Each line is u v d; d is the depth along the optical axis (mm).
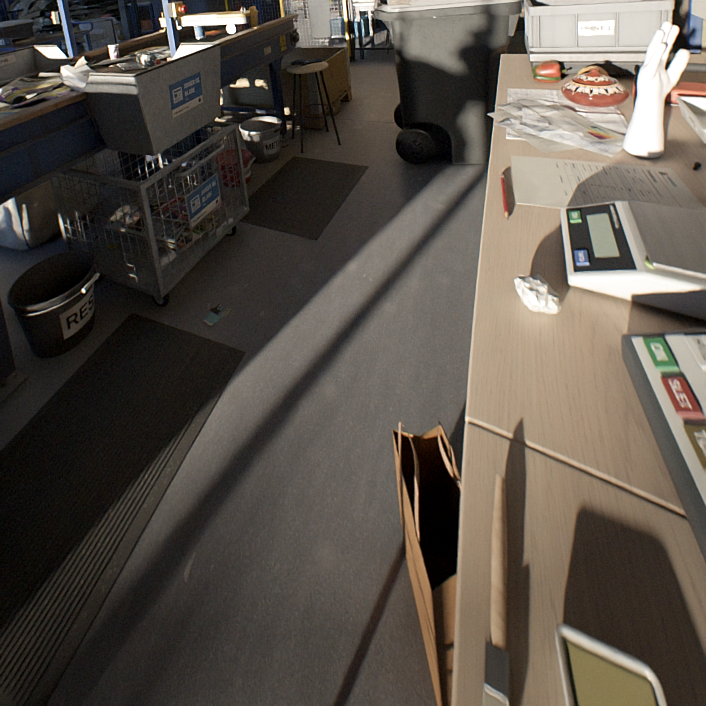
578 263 653
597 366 536
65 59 2721
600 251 661
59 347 1704
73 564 1133
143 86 1703
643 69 942
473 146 2752
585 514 413
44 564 1143
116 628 1030
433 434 1030
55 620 1053
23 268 2269
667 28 931
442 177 2679
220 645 986
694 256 605
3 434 1461
